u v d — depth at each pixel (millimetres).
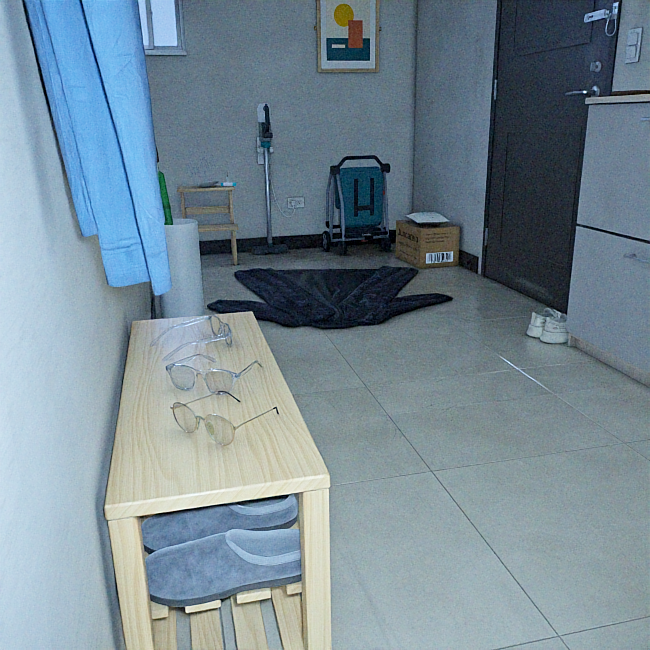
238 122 4400
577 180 2882
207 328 1465
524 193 3321
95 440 851
